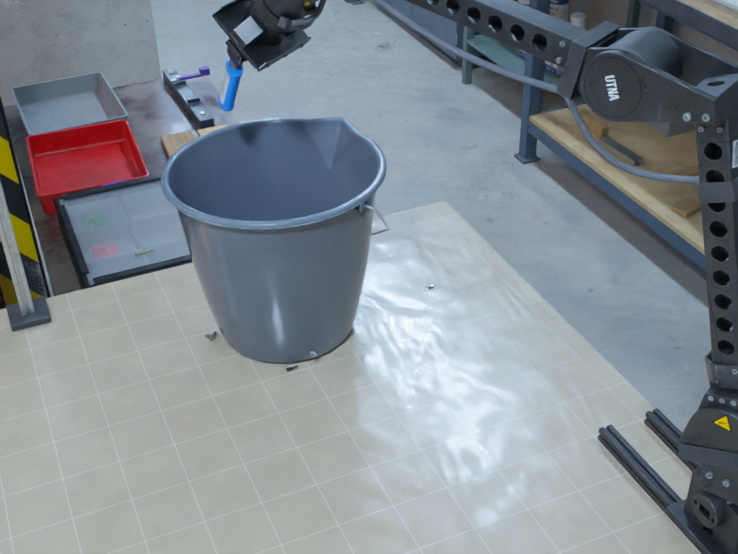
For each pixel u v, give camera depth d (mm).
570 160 3532
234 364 1443
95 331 1516
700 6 2648
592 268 3231
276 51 1251
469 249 1683
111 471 1271
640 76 912
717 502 1086
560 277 3192
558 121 3685
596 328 2967
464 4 1033
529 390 1382
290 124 1486
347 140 1461
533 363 1430
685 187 3257
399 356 1450
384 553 1152
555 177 3739
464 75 4446
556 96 4341
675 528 1173
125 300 1582
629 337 2928
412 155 3912
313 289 1338
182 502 1224
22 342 1498
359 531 1180
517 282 1599
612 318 3006
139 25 4142
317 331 1398
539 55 1003
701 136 930
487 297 1567
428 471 1258
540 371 1415
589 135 997
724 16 2582
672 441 1269
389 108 4277
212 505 1219
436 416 1342
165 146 2610
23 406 1378
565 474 1249
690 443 1075
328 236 1292
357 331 1502
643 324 2978
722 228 995
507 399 1367
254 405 1369
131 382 1415
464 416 1341
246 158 1497
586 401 1360
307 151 1500
